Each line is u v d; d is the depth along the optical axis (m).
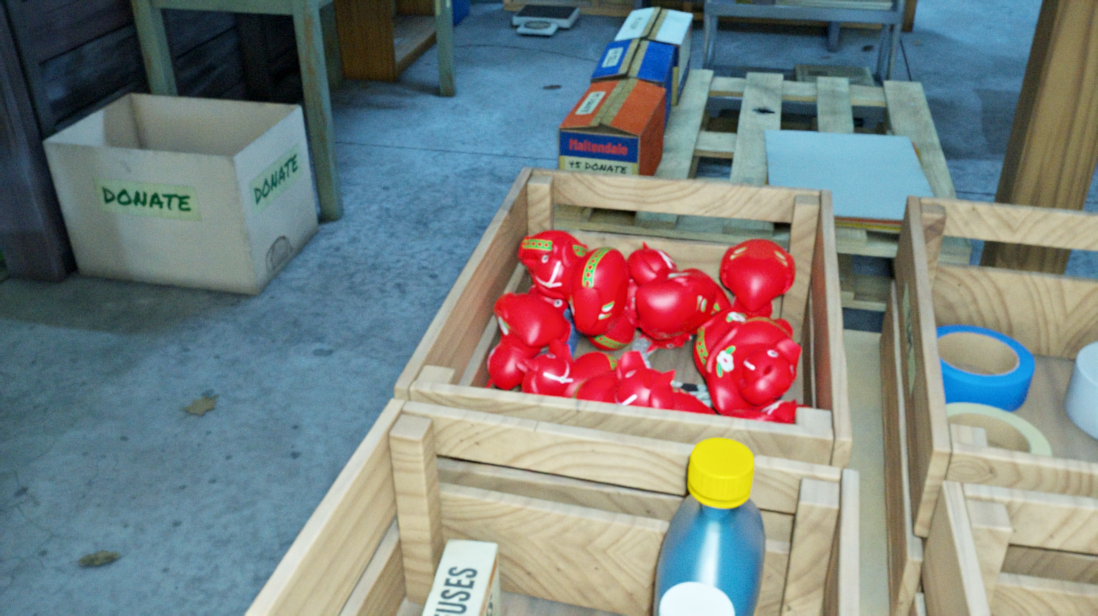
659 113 2.619
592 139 2.421
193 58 3.477
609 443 0.639
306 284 2.759
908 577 0.686
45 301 2.693
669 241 1.030
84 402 2.293
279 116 2.869
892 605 0.726
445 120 3.870
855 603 0.521
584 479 0.710
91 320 2.606
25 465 2.099
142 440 2.168
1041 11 1.962
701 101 3.175
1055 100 1.925
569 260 0.888
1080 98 1.913
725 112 3.921
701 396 0.918
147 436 2.180
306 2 2.767
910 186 2.534
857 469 0.873
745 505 0.566
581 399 0.718
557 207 2.500
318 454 2.122
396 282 2.764
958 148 3.577
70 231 2.743
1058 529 0.593
